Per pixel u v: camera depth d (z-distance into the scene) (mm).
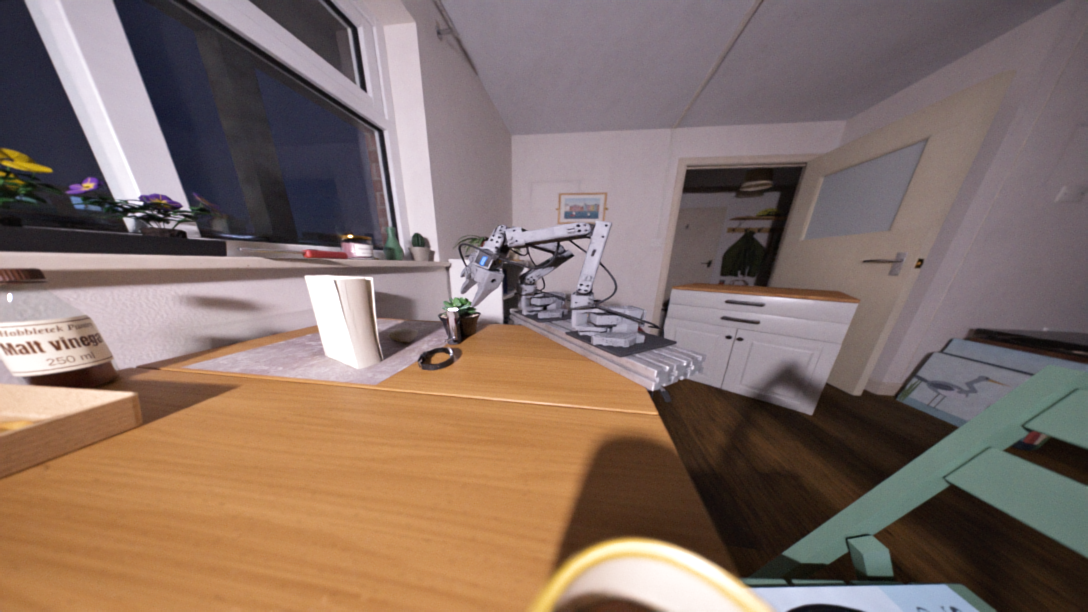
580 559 80
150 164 459
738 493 799
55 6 372
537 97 1583
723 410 1261
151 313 397
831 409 1290
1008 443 272
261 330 536
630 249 2203
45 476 182
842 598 282
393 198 1057
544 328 550
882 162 1380
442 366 373
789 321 1222
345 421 250
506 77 1418
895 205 1307
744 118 1762
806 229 1823
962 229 1191
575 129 1950
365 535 147
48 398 240
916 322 1333
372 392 305
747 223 3349
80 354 291
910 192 1237
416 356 422
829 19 1052
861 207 1470
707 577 78
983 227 1179
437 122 1080
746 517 723
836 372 1524
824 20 1057
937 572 600
